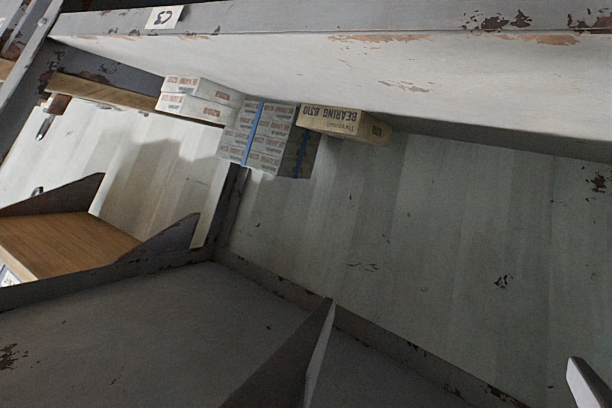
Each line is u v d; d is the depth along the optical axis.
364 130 0.439
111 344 0.384
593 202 0.459
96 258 0.666
